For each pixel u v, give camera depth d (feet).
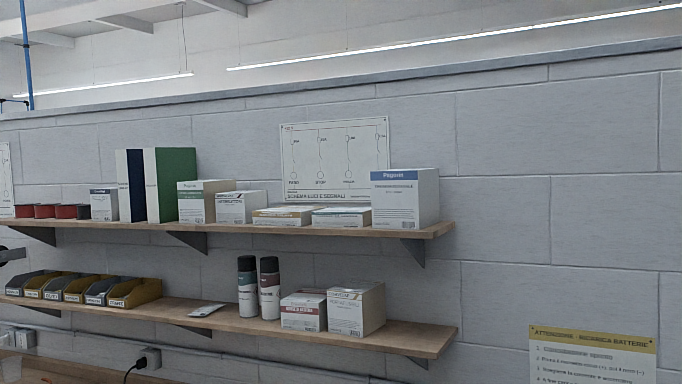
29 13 13.590
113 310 6.319
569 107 4.626
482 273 5.075
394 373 5.569
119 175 6.117
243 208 5.512
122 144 7.052
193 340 6.778
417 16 24.792
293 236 5.986
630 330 4.563
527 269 4.889
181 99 6.510
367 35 25.651
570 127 4.635
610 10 19.304
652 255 4.444
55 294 6.858
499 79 4.863
